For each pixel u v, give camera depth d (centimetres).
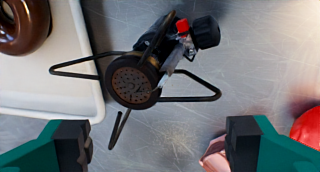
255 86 26.4
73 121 11.2
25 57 32.9
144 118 32.3
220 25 24.6
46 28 28.1
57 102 34.3
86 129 11.2
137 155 35.6
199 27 21.6
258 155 10.3
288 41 23.5
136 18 26.7
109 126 34.6
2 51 29.4
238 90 27.1
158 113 31.4
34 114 34.0
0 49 29.2
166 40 22.0
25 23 26.5
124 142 35.2
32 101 35.4
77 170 10.5
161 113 31.3
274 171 9.7
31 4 25.9
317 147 22.3
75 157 10.3
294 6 22.1
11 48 28.6
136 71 18.5
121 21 27.3
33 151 9.3
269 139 9.6
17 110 34.9
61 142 10.1
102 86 31.9
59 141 10.0
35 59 32.6
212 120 29.7
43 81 33.9
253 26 23.8
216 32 21.7
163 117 31.4
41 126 38.6
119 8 26.7
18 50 28.6
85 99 33.1
